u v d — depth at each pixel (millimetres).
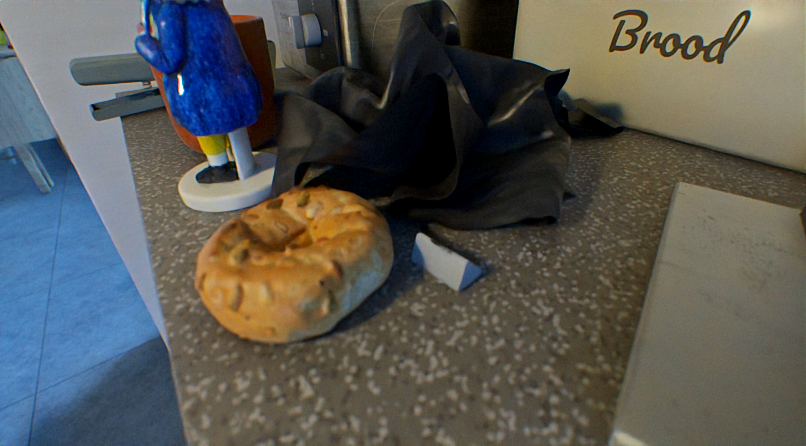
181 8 189
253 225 174
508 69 274
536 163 225
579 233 205
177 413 1109
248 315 136
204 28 195
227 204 228
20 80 1954
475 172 241
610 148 303
